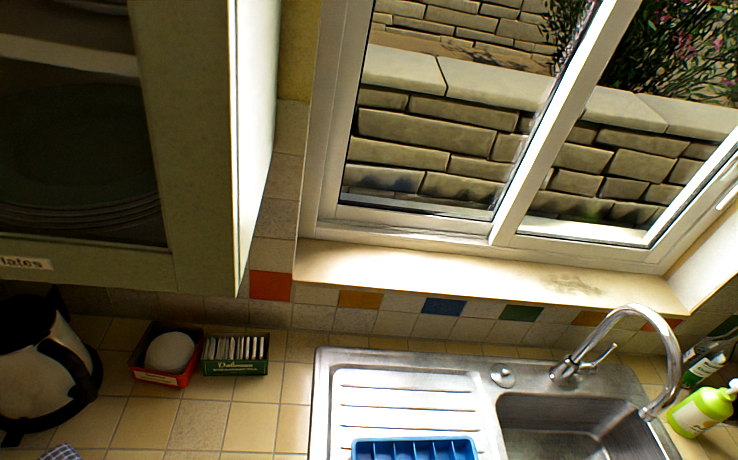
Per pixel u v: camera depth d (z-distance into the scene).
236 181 0.386
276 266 0.907
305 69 0.640
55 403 0.786
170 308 0.987
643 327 1.116
